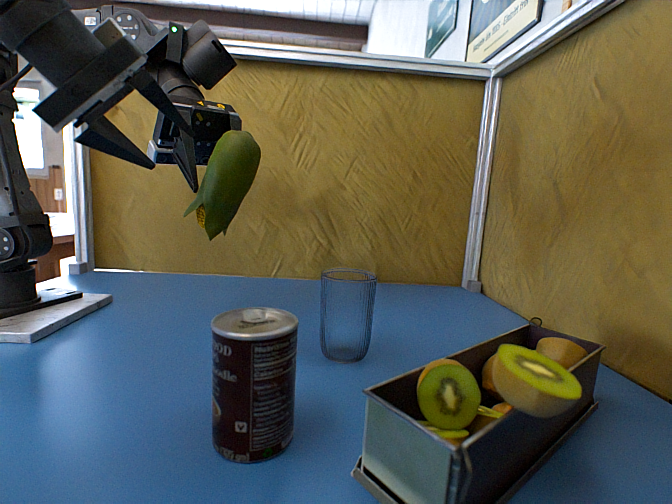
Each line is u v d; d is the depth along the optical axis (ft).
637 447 1.174
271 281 3.077
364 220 3.179
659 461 1.113
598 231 1.899
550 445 1.146
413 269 3.301
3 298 1.826
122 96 1.026
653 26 1.643
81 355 1.559
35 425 1.099
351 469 1.001
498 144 3.010
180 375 1.444
